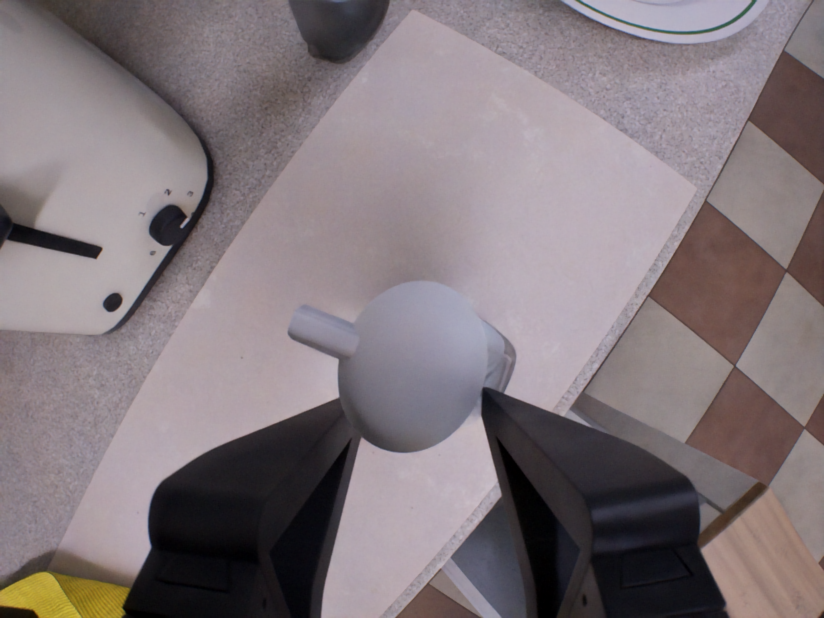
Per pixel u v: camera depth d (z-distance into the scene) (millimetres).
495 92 281
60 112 165
